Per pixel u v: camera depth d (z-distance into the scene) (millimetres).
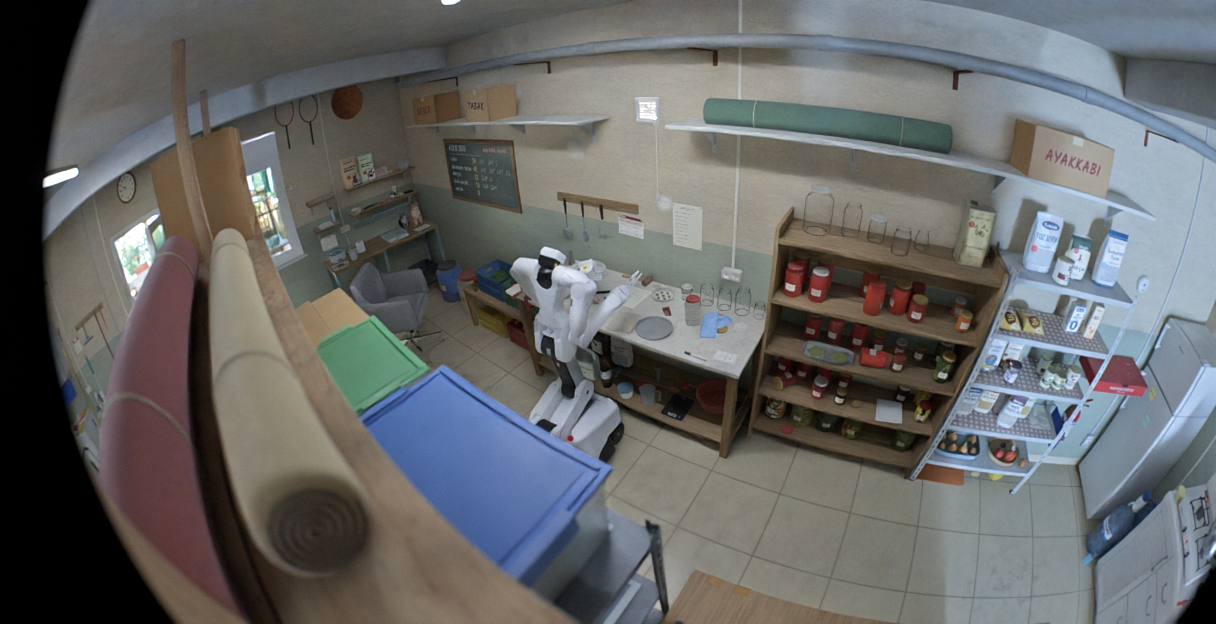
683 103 2283
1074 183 1130
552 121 2399
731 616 866
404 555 219
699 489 2190
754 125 1917
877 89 1738
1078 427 1564
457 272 4103
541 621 194
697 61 2140
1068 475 1553
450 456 579
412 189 4294
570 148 2828
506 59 2424
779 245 1982
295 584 132
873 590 1383
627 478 2270
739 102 1920
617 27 2284
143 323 169
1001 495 1681
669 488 2201
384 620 149
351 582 169
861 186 1964
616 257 3000
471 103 2764
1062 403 1622
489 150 3291
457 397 720
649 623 1011
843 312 1928
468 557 236
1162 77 612
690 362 2115
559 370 2260
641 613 781
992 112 1469
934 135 1511
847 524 1834
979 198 1650
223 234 600
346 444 316
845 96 1833
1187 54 362
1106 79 1020
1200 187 707
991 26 1308
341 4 979
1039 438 1477
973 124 1545
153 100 541
